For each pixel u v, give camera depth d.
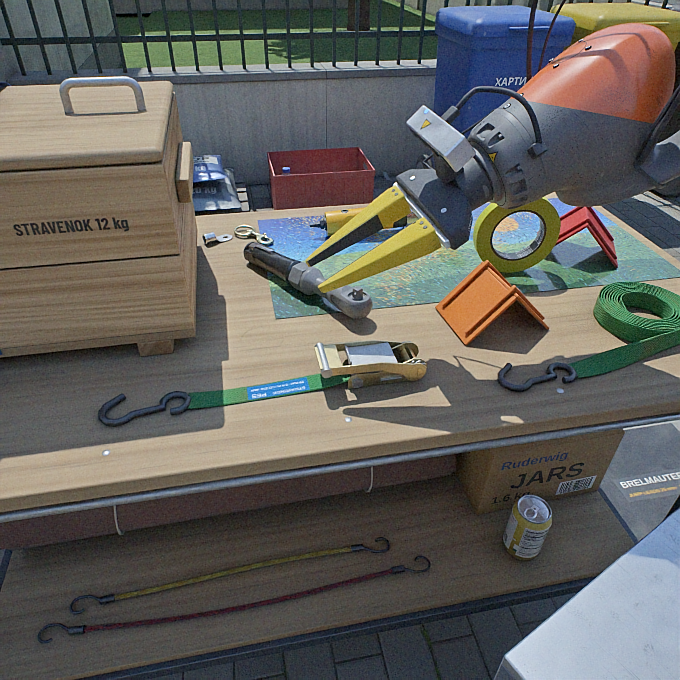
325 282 0.567
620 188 0.556
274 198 2.728
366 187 2.701
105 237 0.566
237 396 0.610
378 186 3.075
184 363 0.657
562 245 0.910
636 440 1.467
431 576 0.928
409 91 2.972
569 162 0.531
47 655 0.822
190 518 0.968
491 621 1.165
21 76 2.640
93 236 0.563
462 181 0.551
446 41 2.523
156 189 0.547
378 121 3.038
